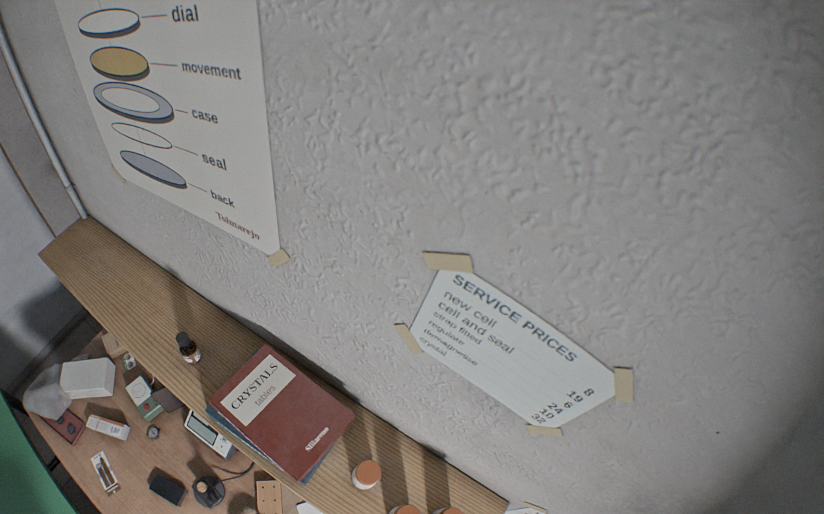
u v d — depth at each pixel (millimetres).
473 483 596
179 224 606
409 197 284
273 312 625
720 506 219
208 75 301
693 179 120
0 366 1916
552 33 124
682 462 241
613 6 90
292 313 582
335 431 591
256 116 313
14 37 440
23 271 1788
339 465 621
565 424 344
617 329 227
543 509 510
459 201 256
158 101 376
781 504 140
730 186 102
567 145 169
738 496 192
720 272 135
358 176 301
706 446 208
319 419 601
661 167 132
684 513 272
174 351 732
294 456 571
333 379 674
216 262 624
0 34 428
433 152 238
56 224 1793
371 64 211
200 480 1001
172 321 768
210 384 696
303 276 481
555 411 341
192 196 503
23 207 1581
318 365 670
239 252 544
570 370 290
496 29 143
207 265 659
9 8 366
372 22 183
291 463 565
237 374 642
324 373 680
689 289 160
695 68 80
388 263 361
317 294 492
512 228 241
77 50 375
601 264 206
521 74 156
